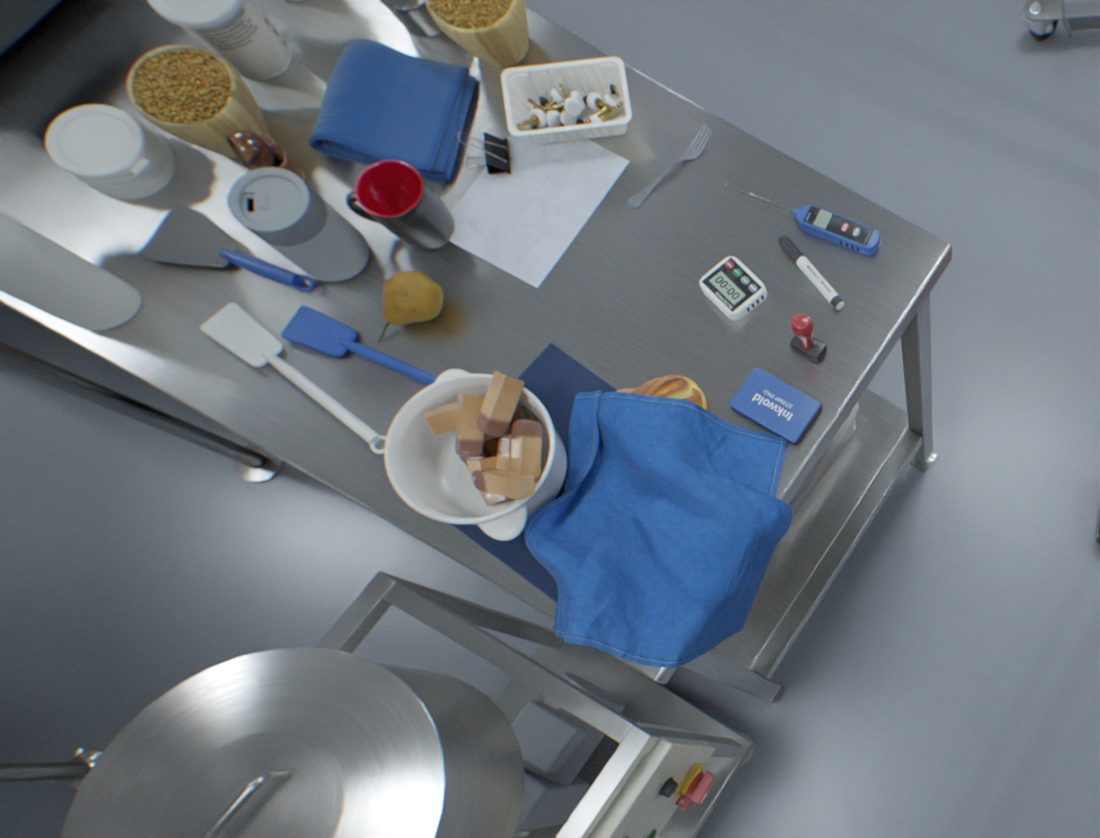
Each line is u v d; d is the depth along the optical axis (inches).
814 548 73.40
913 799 76.71
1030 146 92.74
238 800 37.89
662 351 49.44
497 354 49.43
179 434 76.47
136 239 51.04
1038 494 83.47
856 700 78.84
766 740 78.05
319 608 81.35
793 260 50.35
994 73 94.88
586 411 47.92
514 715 72.61
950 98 94.21
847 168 92.30
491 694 79.30
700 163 52.33
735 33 96.24
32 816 77.46
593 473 47.48
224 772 39.64
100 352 49.44
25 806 77.66
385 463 43.90
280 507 83.69
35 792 77.91
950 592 81.19
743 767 77.51
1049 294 88.61
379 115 51.86
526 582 46.25
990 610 80.75
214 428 85.58
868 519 74.01
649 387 47.01
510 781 46.01
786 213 51.52
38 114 52.78
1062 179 91.77
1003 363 86.83
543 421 46.57
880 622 80.56
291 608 81.38
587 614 43.49
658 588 45.90
